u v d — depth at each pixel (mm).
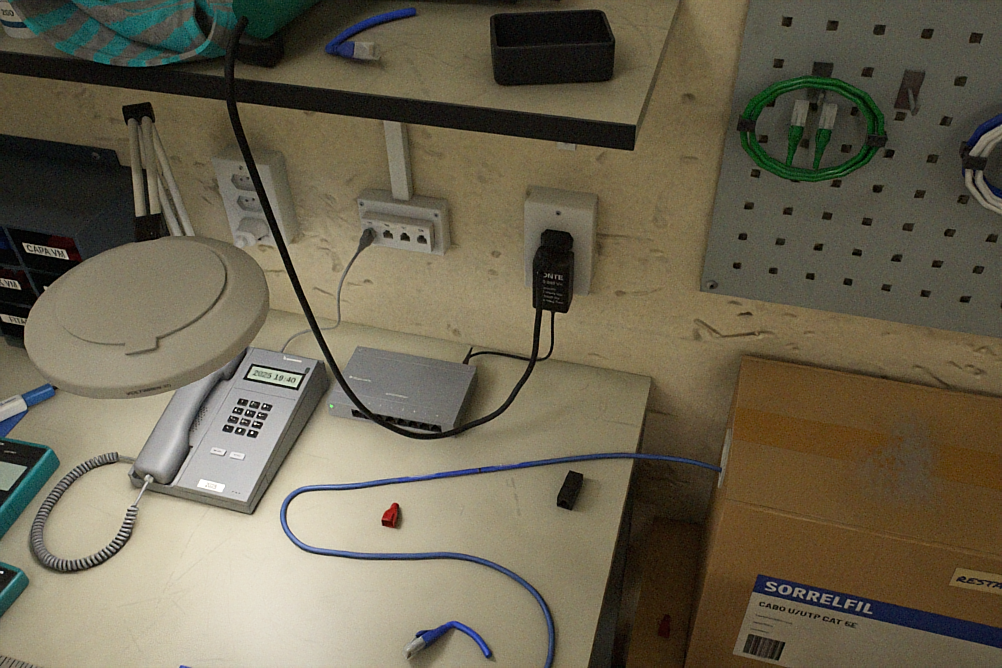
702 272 970
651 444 1180
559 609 857
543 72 640
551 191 946
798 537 854
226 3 693
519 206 980
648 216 941
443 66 675
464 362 1092
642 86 643
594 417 1045
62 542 928
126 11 680
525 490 966
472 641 834
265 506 957
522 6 761
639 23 728
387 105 642
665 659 1110
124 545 923
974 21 711
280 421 993
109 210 1043
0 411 1046
